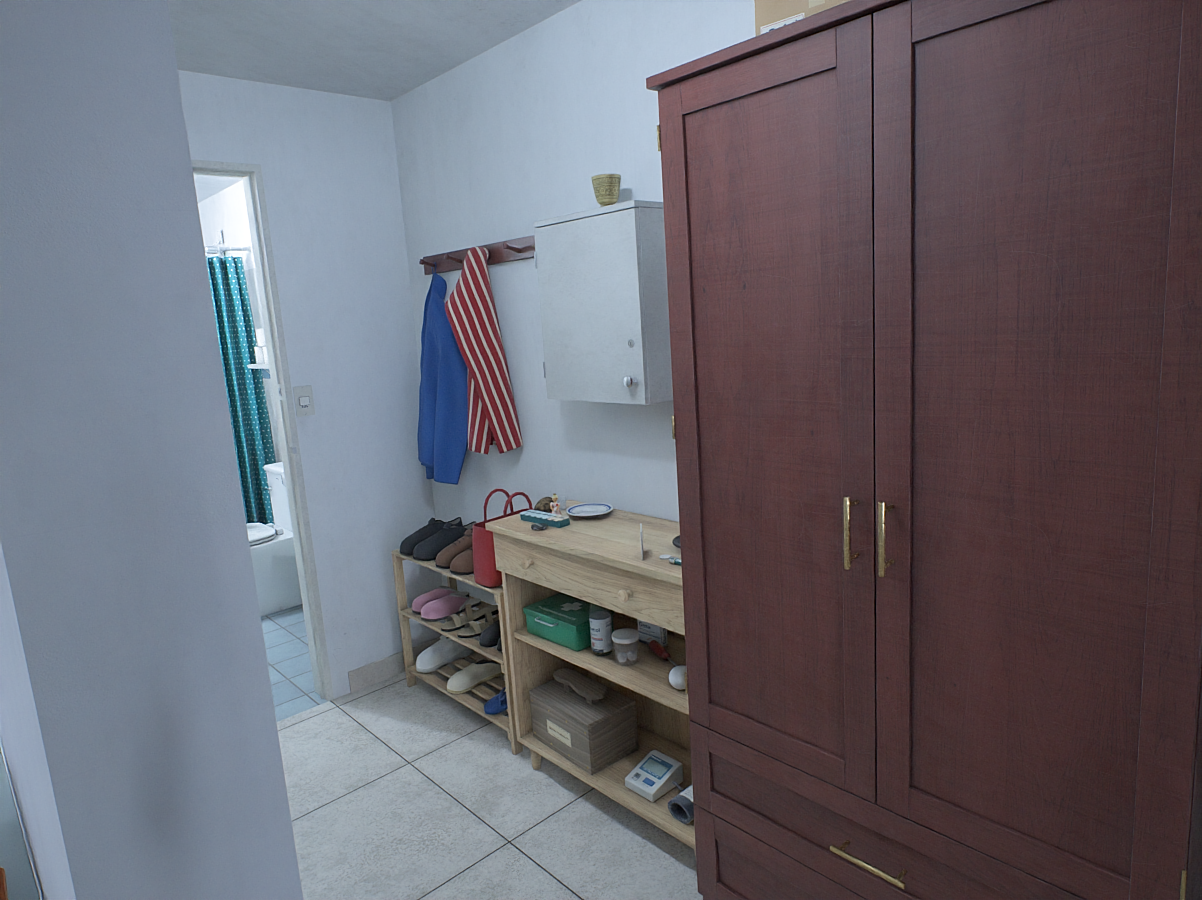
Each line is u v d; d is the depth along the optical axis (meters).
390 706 2.931
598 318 2.092
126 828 0.442
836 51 1.208
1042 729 1.153
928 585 1.249
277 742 0.499
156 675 0.446
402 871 2.039
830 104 1.236
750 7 1.760
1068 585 1.093
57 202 0.396
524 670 2.426
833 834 1.477
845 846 1.429
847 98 1.206
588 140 2.218
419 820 2.244
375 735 2.730
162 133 0.426
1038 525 1.109
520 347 2.624
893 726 1.331
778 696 1.521
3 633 0.555
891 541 1.276
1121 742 1.076
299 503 2.872
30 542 0.400
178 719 0.456
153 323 0.430
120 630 0.432
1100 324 1.011
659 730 2.391
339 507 2.972
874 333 1.243
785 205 1.327
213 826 0.475
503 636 2.471
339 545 2.985
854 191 1.223
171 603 0.448
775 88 1.304
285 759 2.615
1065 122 1.002
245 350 4.322
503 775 2.438
